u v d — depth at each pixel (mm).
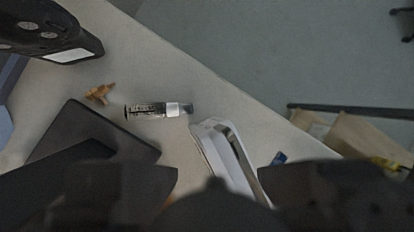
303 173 78
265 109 302
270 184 112
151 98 273
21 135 251
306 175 76
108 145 256
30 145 254
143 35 263
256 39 1303
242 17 1274
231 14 1260
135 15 1169
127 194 77
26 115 250
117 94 265
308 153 322
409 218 52
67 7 245
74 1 246
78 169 74
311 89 1405
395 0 1444
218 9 1244
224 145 191
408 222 52
